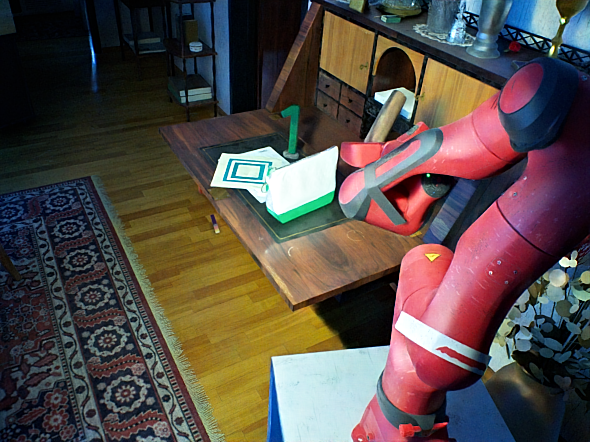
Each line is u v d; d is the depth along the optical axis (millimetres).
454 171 814
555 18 1402
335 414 974
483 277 648
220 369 1959
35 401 1794
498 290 647
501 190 1374
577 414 1674
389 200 932
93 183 2973
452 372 647
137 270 2390
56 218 2672
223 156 1729
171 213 2781
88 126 3577
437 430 847
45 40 5061
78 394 1827
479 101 1376
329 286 1235
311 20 1920
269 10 3316
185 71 3508
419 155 820
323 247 1358
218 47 3580
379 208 930
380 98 1758
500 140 742
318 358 1081
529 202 604
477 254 652
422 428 819
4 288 2235
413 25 1609
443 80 1470
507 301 657
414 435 833
